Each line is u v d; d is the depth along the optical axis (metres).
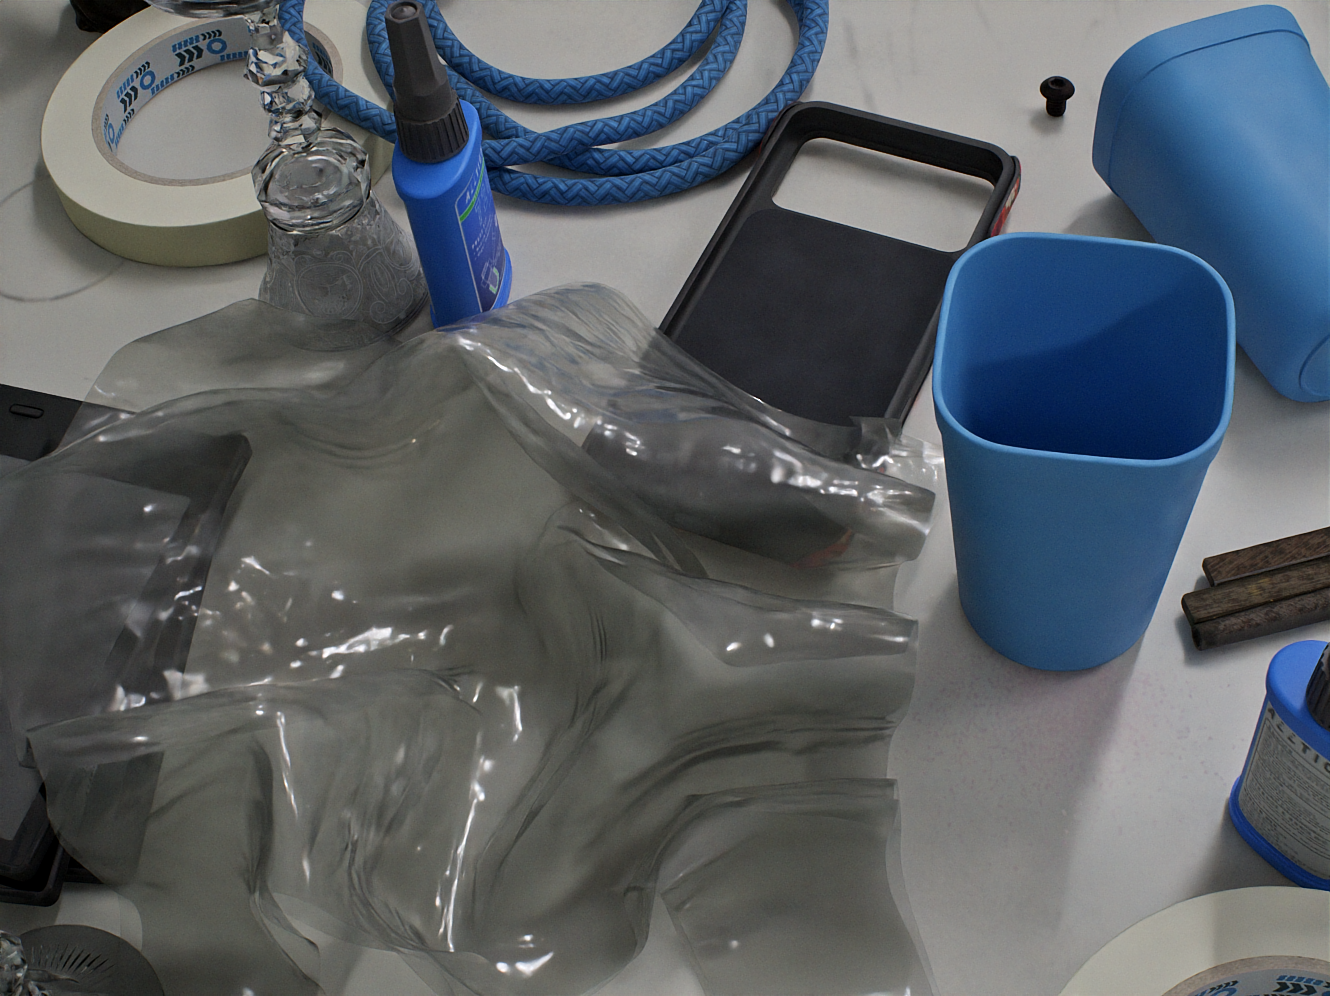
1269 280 0.506
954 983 0.445
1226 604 0.490
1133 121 0.540
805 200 0.597
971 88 0.621
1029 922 0.452
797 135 0.605
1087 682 0.489
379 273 0.568
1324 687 0.396
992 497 0.427
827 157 0.607
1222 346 0.427
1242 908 0.430
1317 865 0.439
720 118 0.622
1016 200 0.590
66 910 0.474
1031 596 0.457
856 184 0.599
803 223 0.583
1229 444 0.529
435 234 0.535
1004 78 0.622
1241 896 0.431
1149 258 0.442
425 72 0.507
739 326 0.563
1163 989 0.420
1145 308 0.453
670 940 0.457
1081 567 0.442
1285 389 0.518
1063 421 0.487
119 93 0.636
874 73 0.629
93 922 0.471
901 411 0.531
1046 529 0.432
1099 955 0.426
